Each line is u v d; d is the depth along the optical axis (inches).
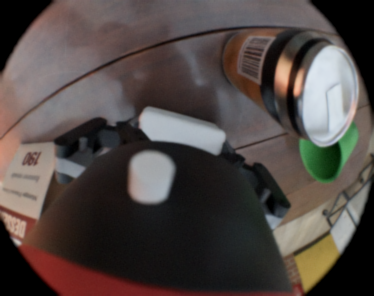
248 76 3.82
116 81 6.22
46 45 4.78
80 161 3.24
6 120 6.12
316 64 2.03
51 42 4.77
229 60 4.90
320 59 1.97
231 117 7.39
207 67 6.22
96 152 4.72
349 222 29.99
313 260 61.48
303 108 2.34
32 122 6.55
